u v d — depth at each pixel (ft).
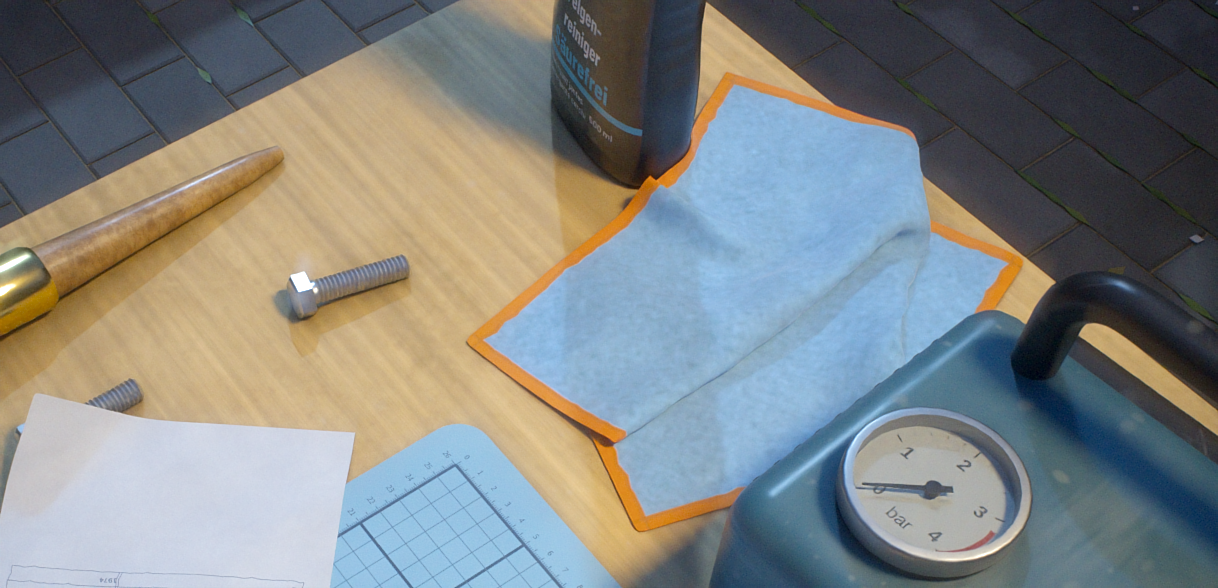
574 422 2.074
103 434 2.064
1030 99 5.878
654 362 2.099
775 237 2.244
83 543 1.986
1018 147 5.730
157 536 1.988
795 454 1.681
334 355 2.151
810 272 2.146
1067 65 5.971
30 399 2.123
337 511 1.989
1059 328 1.626
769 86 2.425
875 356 2.056
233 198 2.329
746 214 2.266
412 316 2.187
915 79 5.953
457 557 1.948
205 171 2.363
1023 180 5.636
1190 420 1.756
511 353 2.138
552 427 2.070
